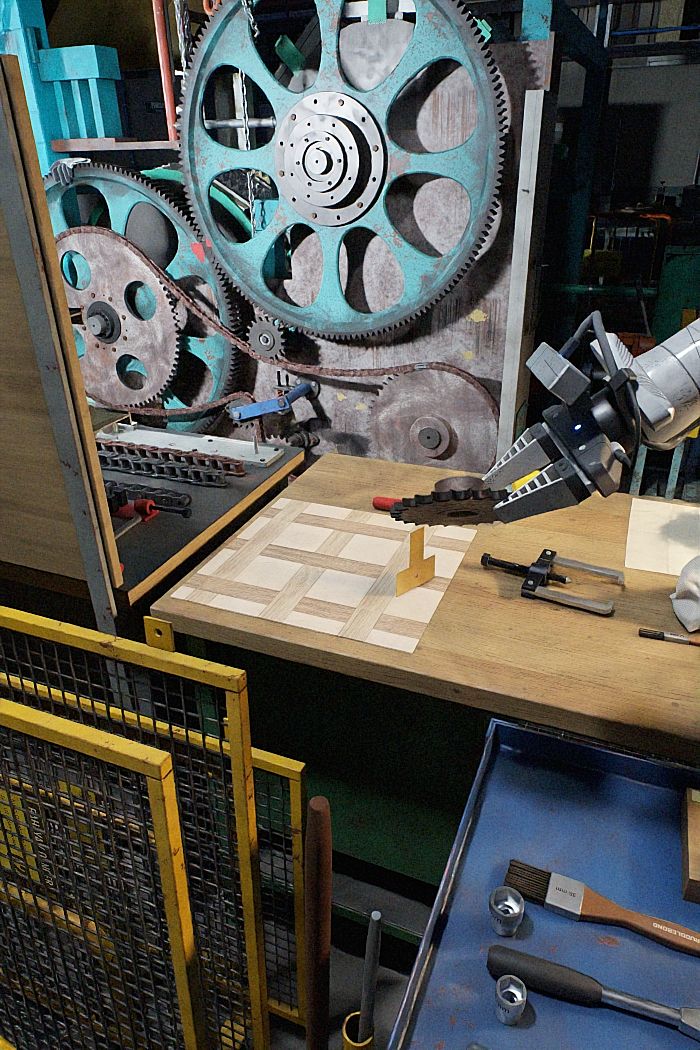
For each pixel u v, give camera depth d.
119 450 1.698
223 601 1.153
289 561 1.260
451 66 2.528
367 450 3.349
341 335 2.965
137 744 0.724
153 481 1.585
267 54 9.115
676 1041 0.618
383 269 2.942
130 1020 0.938
